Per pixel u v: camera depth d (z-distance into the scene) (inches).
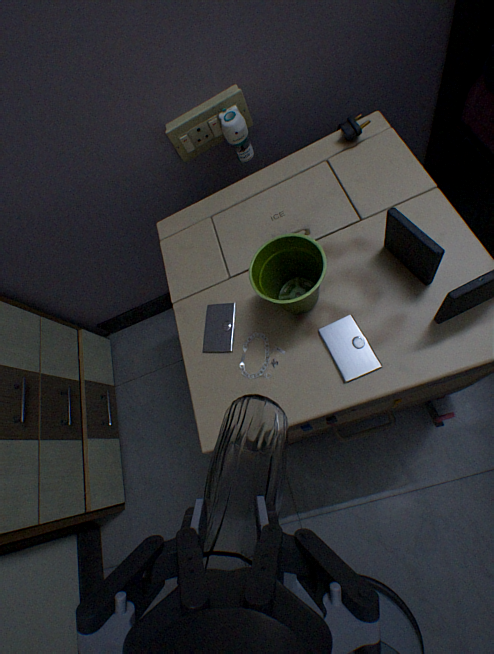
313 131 32.04
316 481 37.93
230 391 22.28
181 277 27.28
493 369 22.76
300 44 24.99
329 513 36.40
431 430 35.78
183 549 6.72
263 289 20.47
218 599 5.70
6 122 24.44
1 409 34.22
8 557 33.63
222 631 3.95
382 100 31.01
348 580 5.95
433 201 21.95
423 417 36.46
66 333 47.28
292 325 22.37
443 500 33.34
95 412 45.57
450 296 15.94
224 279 25.72
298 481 38.58
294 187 26.47
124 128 27.11
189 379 23.69
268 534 7.40
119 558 42.75
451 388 28.57
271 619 4.26
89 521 46.00
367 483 36.14
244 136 26.40
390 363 19.40
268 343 22.34
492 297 18.53
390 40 26.37
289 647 3.95
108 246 38.51
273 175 27.64
